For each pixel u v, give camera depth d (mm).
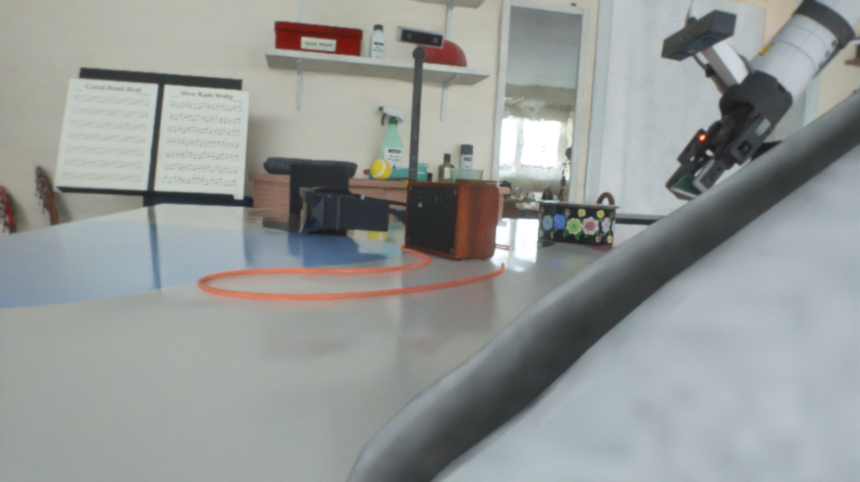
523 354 120
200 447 146
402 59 2193
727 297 68
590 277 117
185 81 1507
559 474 66
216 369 205
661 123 2763
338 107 2164
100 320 259
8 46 1911
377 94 2189
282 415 170
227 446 148
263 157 2129
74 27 1947
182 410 168
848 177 71
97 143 1421
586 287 117
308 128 2151
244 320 275
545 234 788
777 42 718
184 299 312
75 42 1954
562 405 69
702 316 68
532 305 117
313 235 682
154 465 136
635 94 2723
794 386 63
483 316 313
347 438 157
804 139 113
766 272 68
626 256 116
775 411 63
